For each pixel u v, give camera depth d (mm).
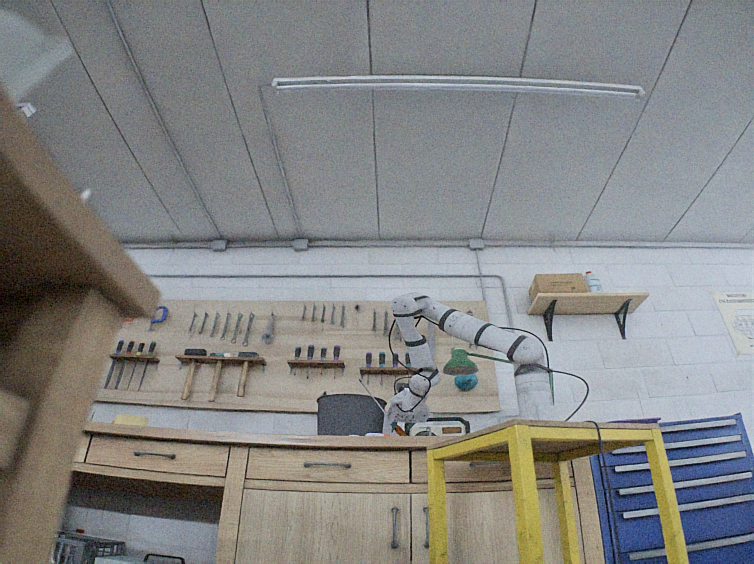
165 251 2802
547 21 1552
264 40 1641
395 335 2309
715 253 2756
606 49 1642
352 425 1761
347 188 2424
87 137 2045
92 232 337
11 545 235
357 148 2170
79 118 1935
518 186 2396
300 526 1251
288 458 1396
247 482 1345
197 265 2724
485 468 1369
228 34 1608
